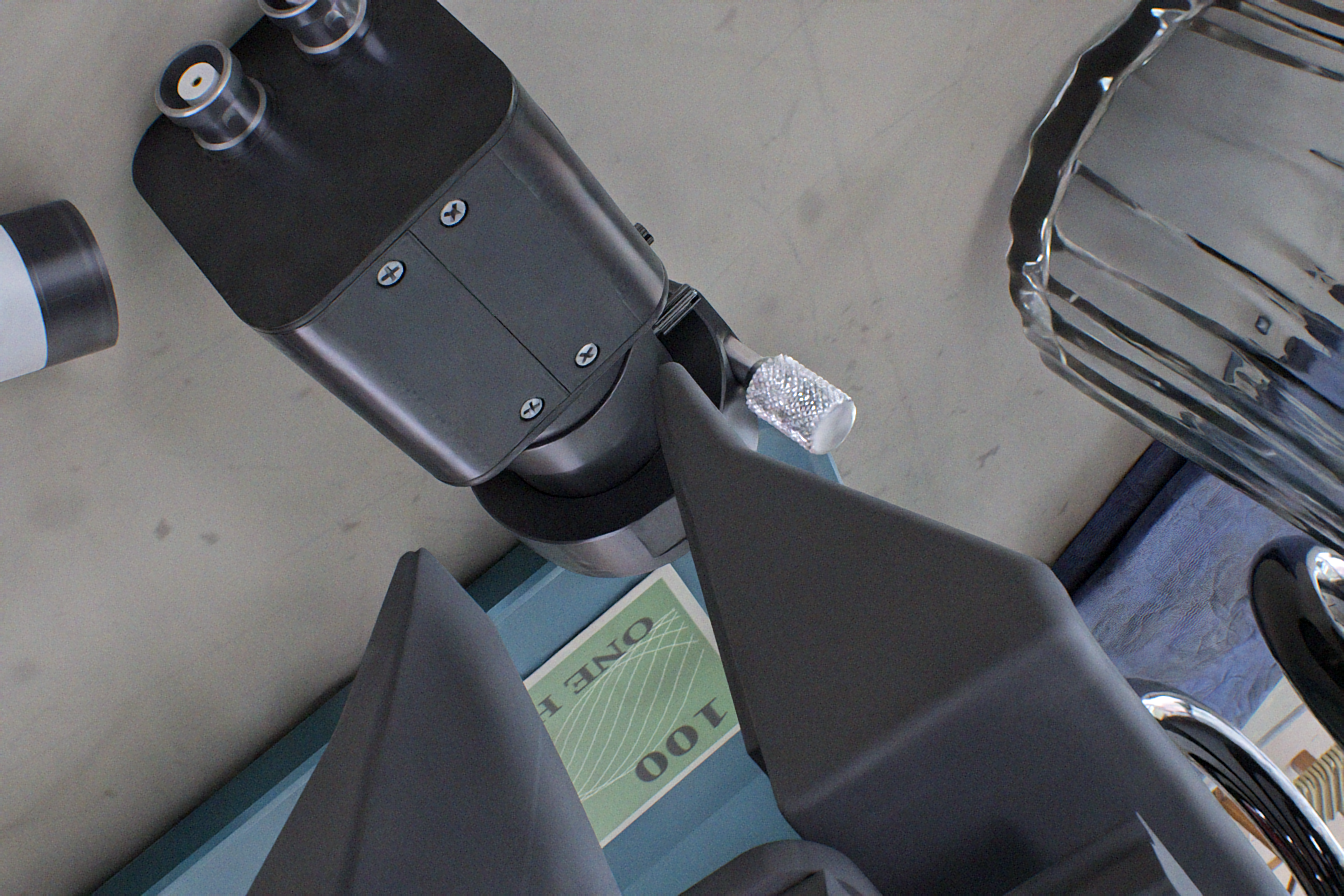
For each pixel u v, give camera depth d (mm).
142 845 298
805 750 115
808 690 120
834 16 274
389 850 149
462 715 174
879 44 284
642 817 384
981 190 324
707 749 381
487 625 192
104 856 294
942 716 110
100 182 216
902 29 285
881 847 114
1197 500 433
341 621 293
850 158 297
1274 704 603
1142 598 455
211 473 256
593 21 246
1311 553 377
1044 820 113
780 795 113
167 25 209
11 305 200
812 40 274
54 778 276
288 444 261
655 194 275
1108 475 425
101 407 237
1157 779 113
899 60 289
